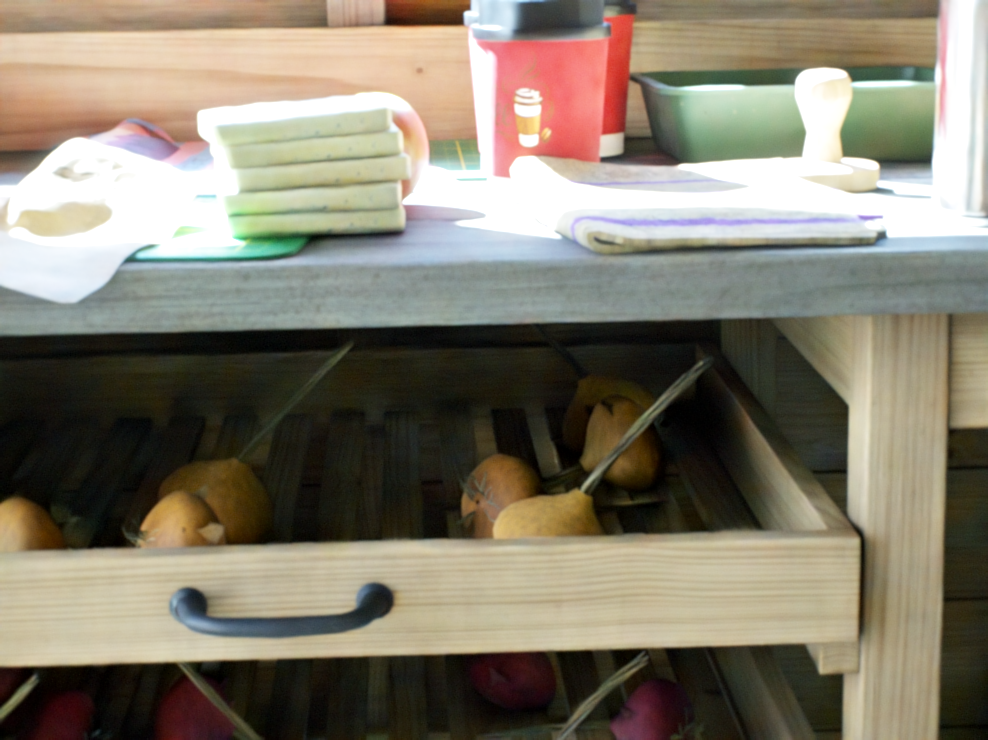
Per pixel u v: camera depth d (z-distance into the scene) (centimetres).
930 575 116.0
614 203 116.2
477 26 128.9
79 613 113.6
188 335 176.4
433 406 167.2
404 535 133.4
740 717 148.8
